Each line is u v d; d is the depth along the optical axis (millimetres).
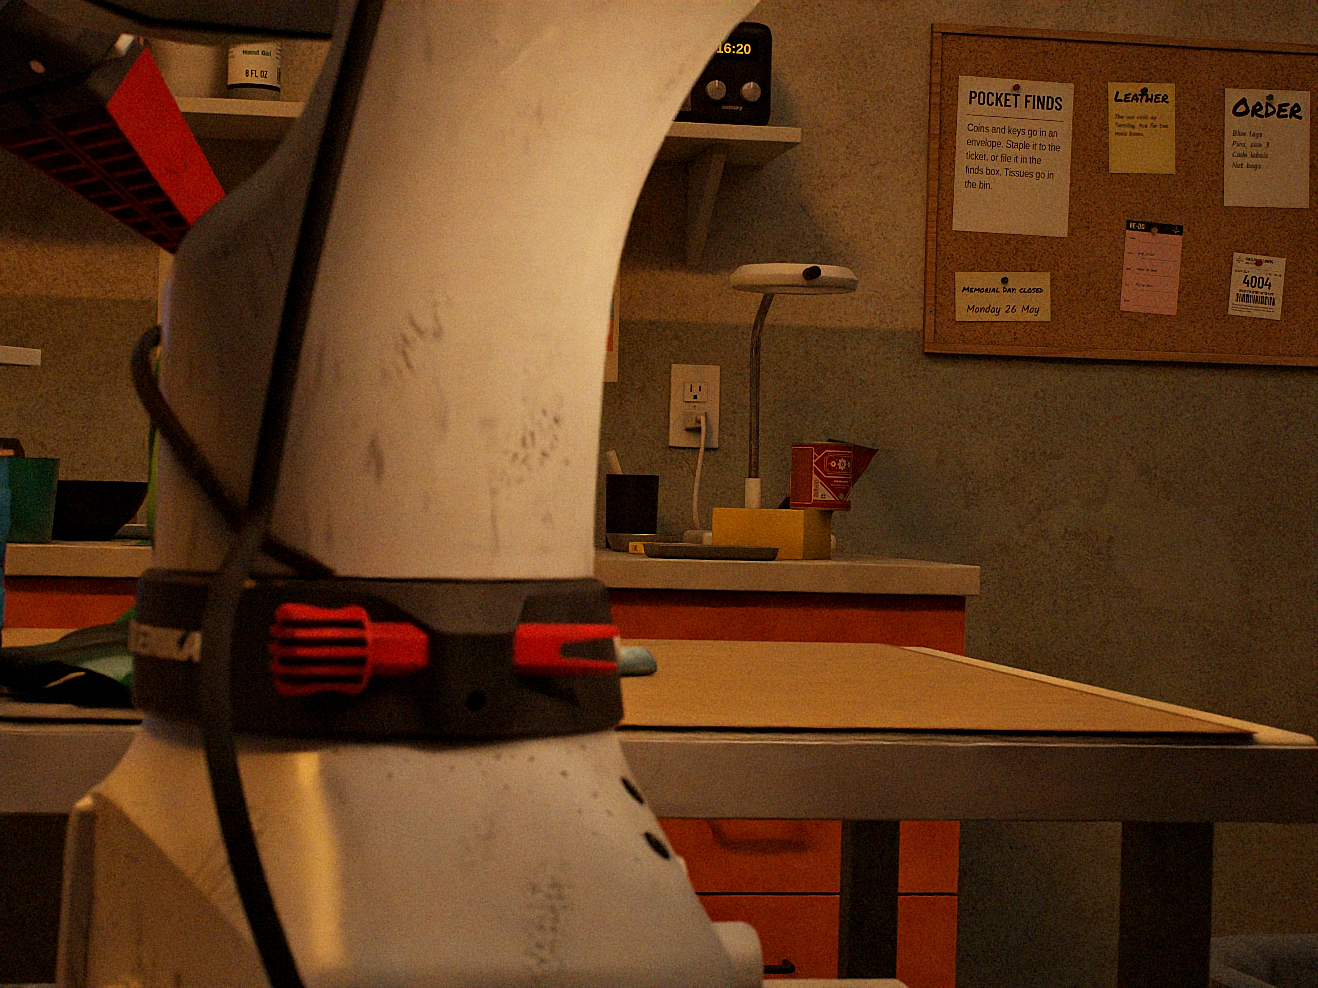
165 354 622
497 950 532
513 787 572
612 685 619
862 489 3601
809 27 3587
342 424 589
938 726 983
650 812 604
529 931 538
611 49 588
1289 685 3703
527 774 577
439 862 548
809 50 3587
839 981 859
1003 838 3635
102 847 613
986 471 3630
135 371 629
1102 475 3657
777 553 2951
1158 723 1025
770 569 2923
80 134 983
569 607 610
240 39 666
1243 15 3690
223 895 556
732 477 3571
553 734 592
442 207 587
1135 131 3654
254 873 483
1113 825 3661
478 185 588
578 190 603
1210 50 3672
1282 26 3699
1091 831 3656
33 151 1008
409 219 587
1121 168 3651
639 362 3549
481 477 597
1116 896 3662
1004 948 3635
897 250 3608
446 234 589
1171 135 3662
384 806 559
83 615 2819
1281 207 3689
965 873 3626
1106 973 3660
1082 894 3654
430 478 591
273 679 580
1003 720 1019
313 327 589
